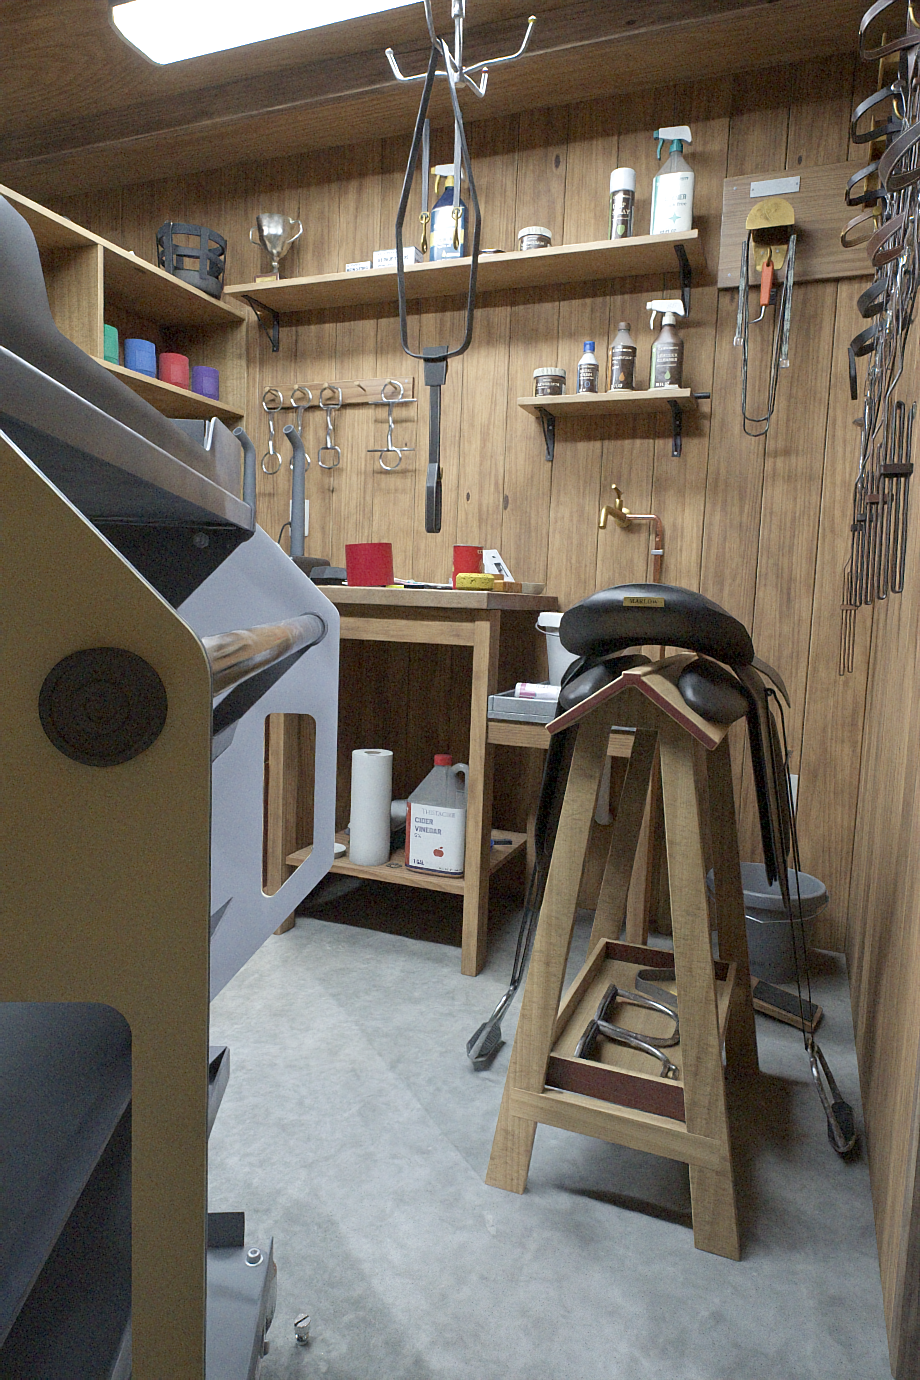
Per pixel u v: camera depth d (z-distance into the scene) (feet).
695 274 7.393
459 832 6.803
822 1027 6.037
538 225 7.870
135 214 9.540
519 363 8.036
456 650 8.495
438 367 4.956
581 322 7.788
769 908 6.537
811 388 7.122
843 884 7.320
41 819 0.832
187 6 6.317
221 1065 2.933
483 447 8.229
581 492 7.907
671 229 7.029
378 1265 3.737
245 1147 4.496
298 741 7.570
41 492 0.802
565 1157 4.513
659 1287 3.674
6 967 0.844
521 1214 4.081
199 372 8.810
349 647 8.296
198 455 2.242
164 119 7.831
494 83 7.422
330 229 8.658
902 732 4.517
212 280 8.409
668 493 7.618
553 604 7.875
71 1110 1.999
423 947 7.159
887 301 5.156
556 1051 4.448
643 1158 4.529
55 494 0.803
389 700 8.816
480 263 7.433
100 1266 2.177
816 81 6.937
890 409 6.922
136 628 0.821
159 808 0.840
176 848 0.845
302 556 7.993
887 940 4.468
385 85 7.013
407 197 4.929
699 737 3.611
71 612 0.815
